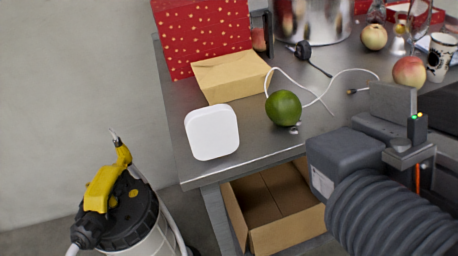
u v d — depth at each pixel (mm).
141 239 788
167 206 1549
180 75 745
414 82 530
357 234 274
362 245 264
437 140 284
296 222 941
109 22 1023
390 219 243
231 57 675
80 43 1032
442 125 307
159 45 1008
